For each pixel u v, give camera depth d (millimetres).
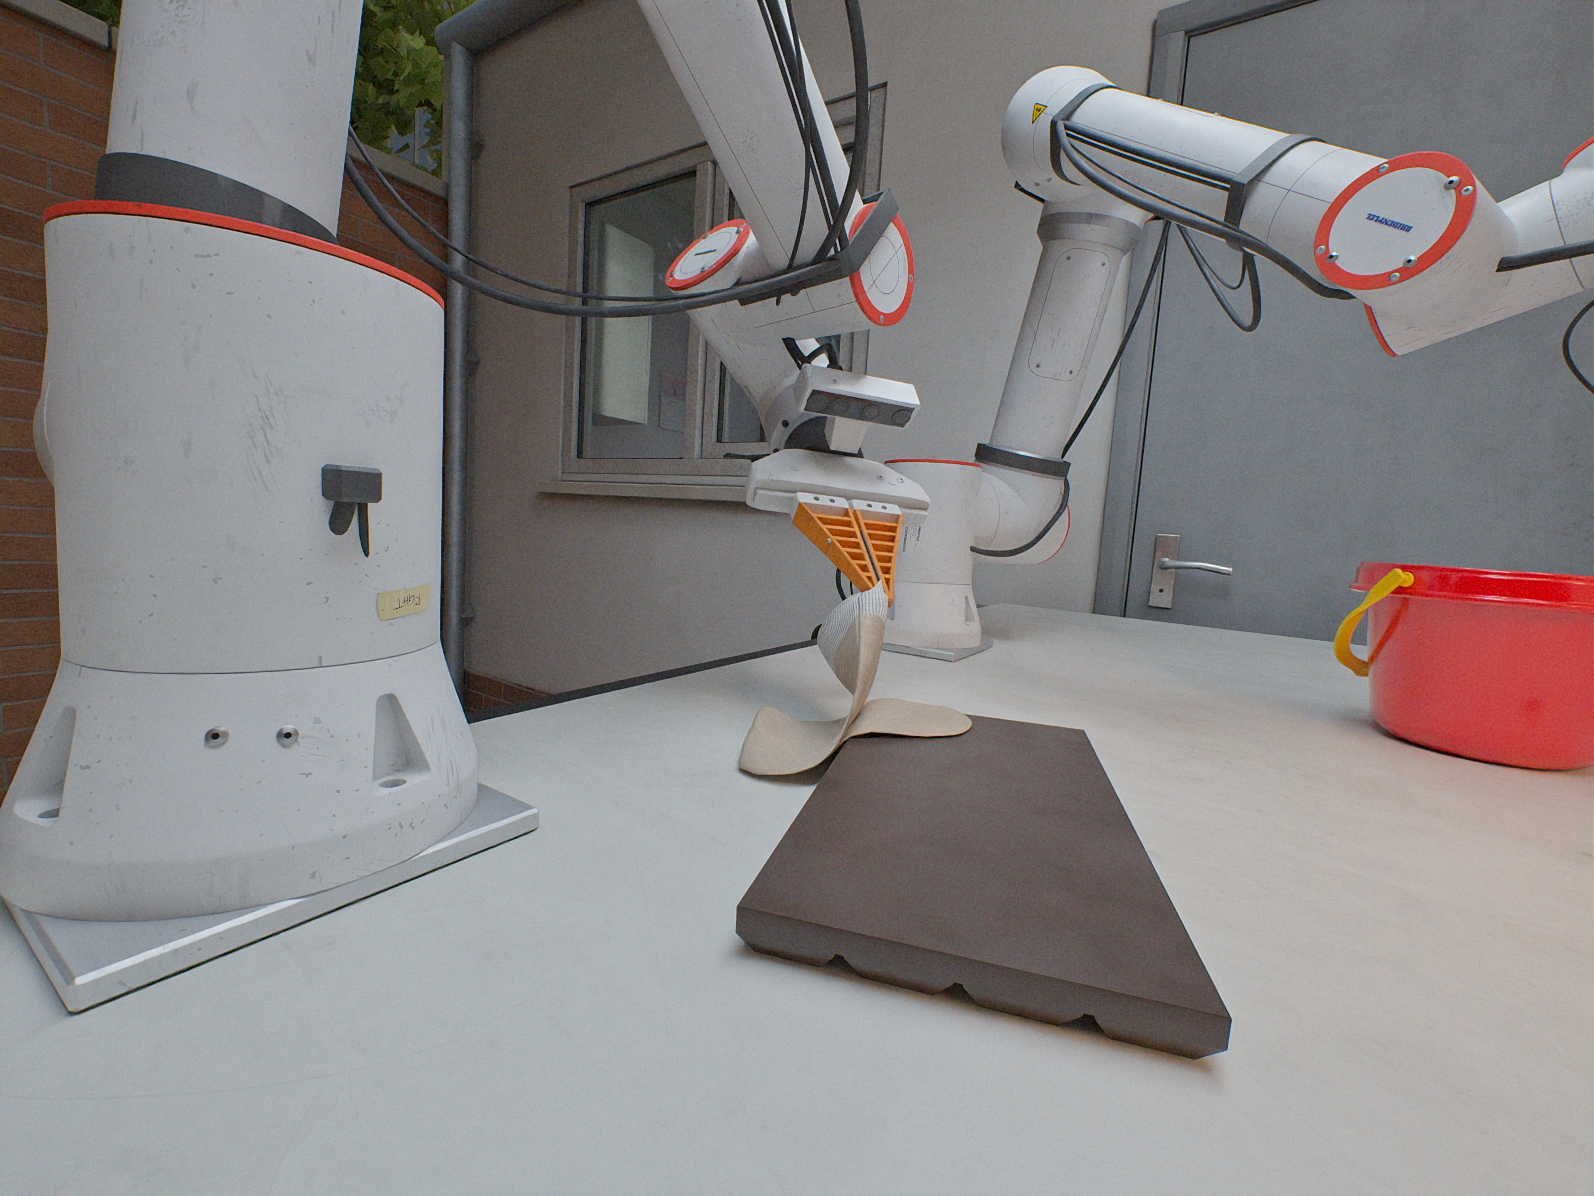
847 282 452
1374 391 1197
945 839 273
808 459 514
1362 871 308
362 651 242
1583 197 433
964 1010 202
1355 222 443
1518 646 461
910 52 1631
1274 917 264
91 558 210
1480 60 1106
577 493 2288
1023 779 347
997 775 350
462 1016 187
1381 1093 181
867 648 403
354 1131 151
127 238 199
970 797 319
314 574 227
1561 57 1058
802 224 427
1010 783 340
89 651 213
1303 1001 216
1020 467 826
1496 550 1122
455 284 2548
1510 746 472
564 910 239
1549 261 425
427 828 256
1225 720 565
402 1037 178
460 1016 187
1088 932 215
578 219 2311
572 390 2367
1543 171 1074
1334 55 1206
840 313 475
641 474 2209
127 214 199
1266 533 1292
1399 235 425
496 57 2497
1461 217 401
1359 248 441
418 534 262
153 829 204
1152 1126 166
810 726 459
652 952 220
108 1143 145
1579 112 1050
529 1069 171
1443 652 491
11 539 1776
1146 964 200
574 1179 144
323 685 232
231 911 211
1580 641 447
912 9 1624
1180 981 193
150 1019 179
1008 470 835
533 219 2424
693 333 2055
